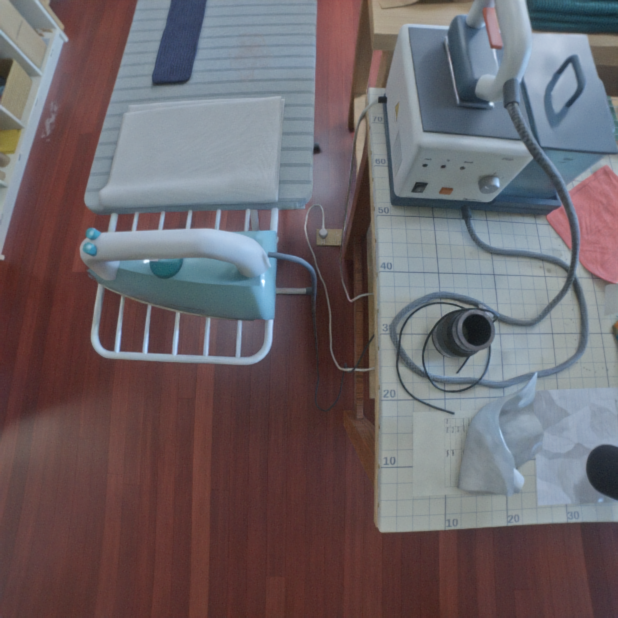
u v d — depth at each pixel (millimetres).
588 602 1056
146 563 1097
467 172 416
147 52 517
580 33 497
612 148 368
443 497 433
